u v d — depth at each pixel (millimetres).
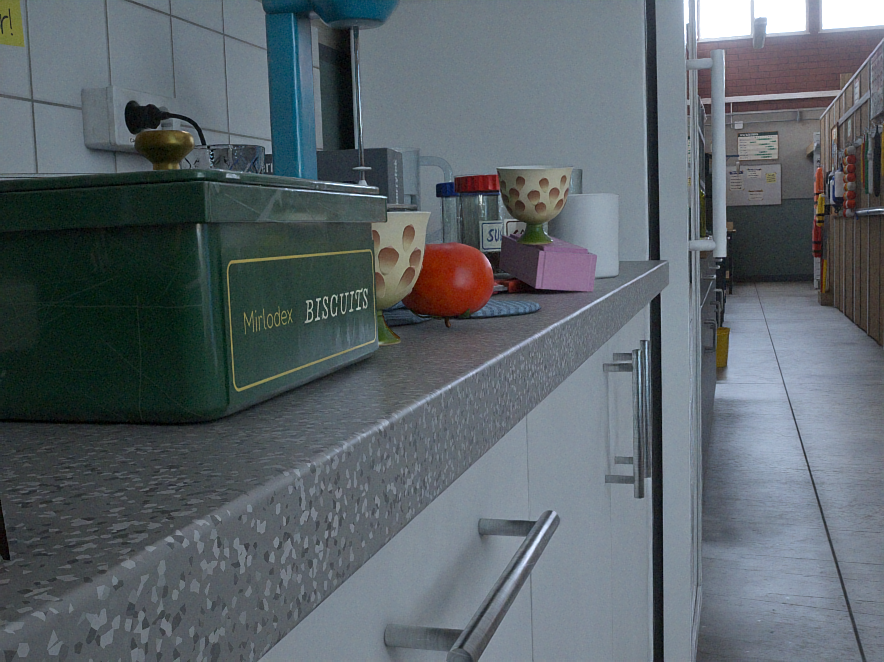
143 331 305
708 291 3934
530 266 881
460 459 390
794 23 15216
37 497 227
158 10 1239
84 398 314
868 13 14900
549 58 1649
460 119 1704
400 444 320
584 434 971
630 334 1392
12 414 323
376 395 355
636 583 1469
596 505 1053
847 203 8632
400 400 343
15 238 313
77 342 312
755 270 15736
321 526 259
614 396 1209
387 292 501
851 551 2855
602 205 1079
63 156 1063
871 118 7510
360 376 404
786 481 3657
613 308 871
